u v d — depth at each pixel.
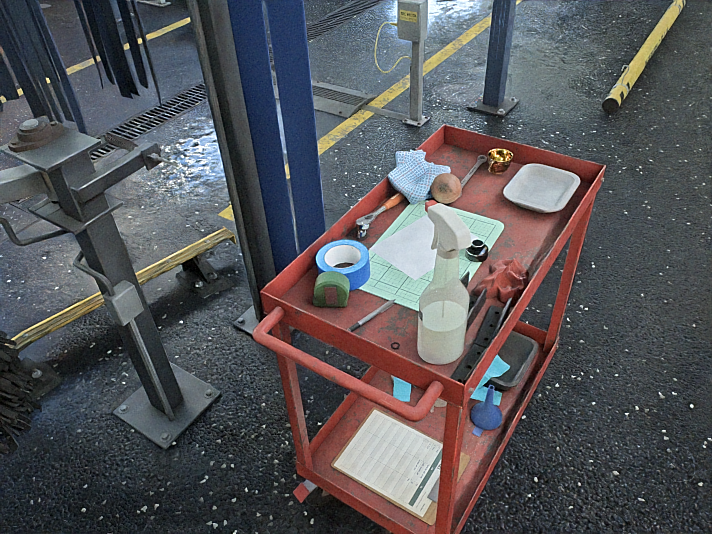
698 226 2.621
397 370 1.064
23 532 1.699
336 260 1.312
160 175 3.142
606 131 3.290
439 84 3.843
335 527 1.671
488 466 1.620
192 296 2.419
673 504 1.679
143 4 5.397
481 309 1.196
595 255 2.504
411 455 1.651
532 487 1.736
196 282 2.443
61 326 2.175
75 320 2.343
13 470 1.852
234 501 1.743
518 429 1.885
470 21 4.698
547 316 2.250
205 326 2.288
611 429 1.870
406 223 1.419
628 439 1.841
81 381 2.109
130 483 1.801
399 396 1.805
